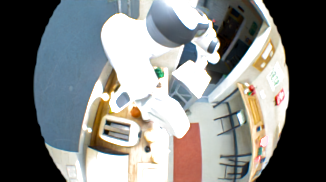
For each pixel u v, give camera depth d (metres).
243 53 2.600
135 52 0.156
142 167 0.459
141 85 0.163
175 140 1.386
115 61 0.149
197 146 1.349
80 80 0.136
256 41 0.615
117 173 0.337
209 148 1.334
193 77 0.926
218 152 1.281
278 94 0.409
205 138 1.445
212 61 0.661
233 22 4.161
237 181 0.651
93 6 0.111
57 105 0.070
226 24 4.695
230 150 1.284
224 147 1.335
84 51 0.135
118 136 0.472
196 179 0.987
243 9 1.219
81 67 0.135
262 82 0.883
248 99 0.969
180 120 0.146
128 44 0.144
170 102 0.136
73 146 0.091
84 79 0.150
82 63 0.136
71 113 0.106
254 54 0.705
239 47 2.439
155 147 0.569
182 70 0.999
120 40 0.137
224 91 1.475
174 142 1.365
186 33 0.121
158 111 0.154
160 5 0.099
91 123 0.494
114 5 0.197
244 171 0.505
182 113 0.151
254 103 0.949
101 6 0.139
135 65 0.155
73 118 0.111
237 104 1.569
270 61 0.618
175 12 0.098
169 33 0.117
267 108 0.693
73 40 0.094
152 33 0.132
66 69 0.091
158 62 0.986
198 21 0.149
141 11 0.540
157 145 0.579
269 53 0.523
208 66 2.674
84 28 0.114
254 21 1.290
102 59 0.218
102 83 0.659
